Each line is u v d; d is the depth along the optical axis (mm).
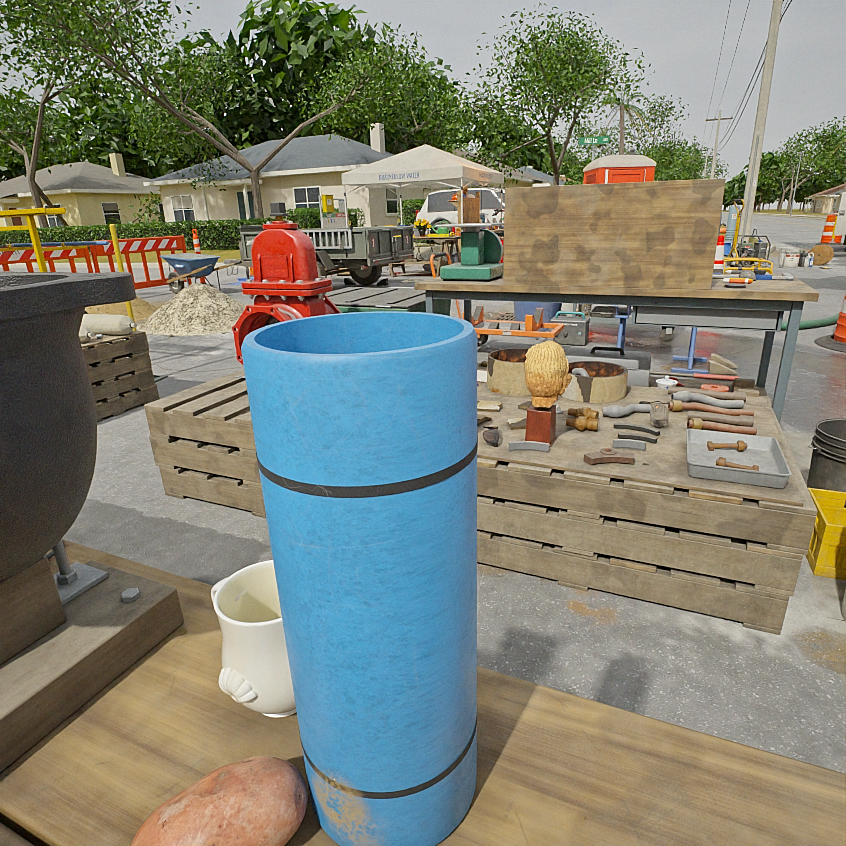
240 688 418
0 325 311
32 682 438
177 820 324
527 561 1894
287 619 311
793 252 11342
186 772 412
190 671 506
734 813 371
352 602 278
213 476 2454
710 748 417
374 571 271
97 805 388
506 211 2587
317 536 268
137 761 421
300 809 349
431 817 344
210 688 487
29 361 335
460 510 288
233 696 430
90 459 402
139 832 329
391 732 309
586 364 2532
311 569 278
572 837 360
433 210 18013
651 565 1729
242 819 327
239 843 321
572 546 1799
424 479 263
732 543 1612
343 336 344
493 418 2176
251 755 424
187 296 6648
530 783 397
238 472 2325
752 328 2429
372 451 249
